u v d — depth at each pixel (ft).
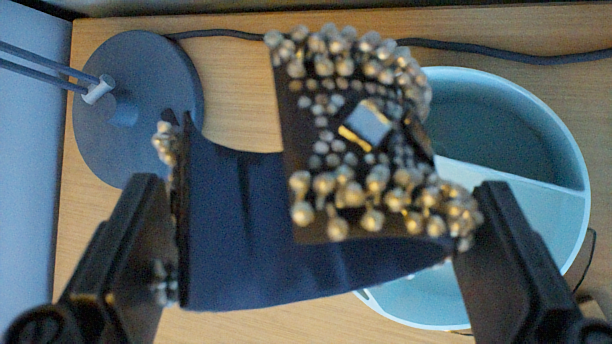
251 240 0.449
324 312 1.359
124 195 0.347
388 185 0.286
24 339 0.263
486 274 0.345
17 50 1.220
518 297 0.292
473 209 0.296
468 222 0.304
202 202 0.405
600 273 1.077
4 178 1.667
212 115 1.508
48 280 1.888
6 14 1.602
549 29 1.112
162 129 0.388
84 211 1.749
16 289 1.763
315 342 1.372
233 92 1.474
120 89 1.550
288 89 0.302
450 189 0.295
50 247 1.877
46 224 1.848
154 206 0.357
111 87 1.466
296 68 0.294
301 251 0.463
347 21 1.317
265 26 1.424
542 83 1.120
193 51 1.535
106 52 1.597
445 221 0.298
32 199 1.778
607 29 1.064
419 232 0.283
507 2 1.311
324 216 0.265
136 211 0.337
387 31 1.271
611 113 1.064
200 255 0.384
